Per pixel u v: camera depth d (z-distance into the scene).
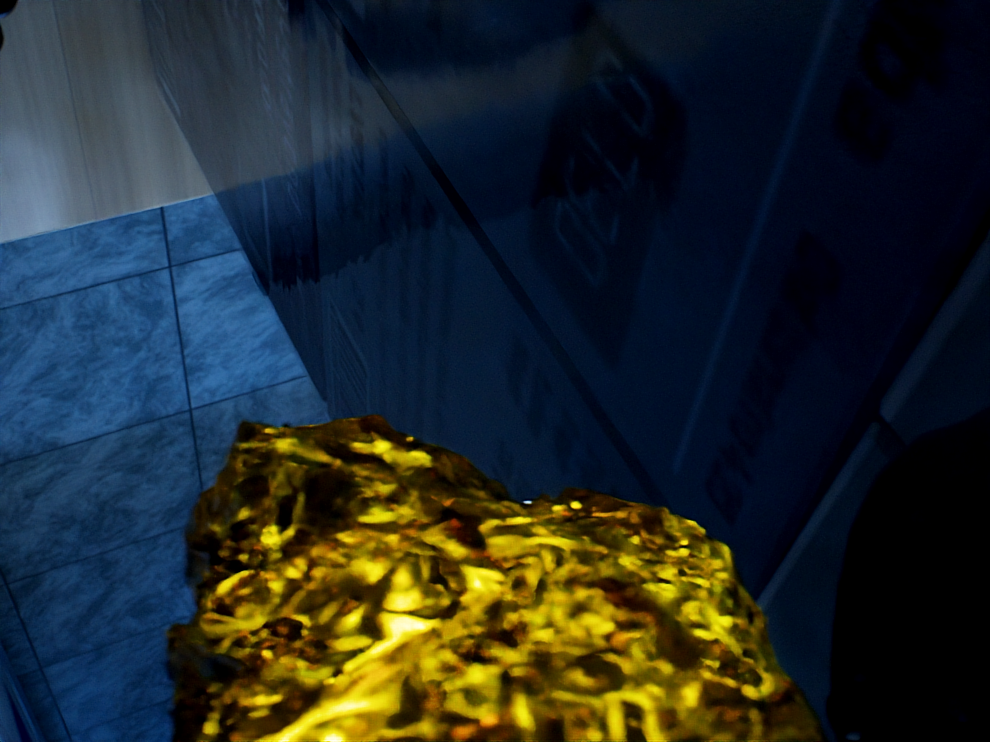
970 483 0.058
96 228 1.614
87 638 2.374
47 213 0.370
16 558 2.080
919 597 0.063
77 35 0.330
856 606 0.068
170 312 1.794
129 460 2.014
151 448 2.016
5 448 1.859
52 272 1.637
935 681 0.062
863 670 0.069
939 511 0.061
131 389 1.884
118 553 2.203
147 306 1.764
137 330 1.792
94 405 1.874
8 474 1.907
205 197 1.656
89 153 0.361
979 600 0.059
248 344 1.925
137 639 2.461
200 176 0.386
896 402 0.090
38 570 2.134
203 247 1.725
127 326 1.777
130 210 0.384
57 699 2.501
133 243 1.662
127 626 2.406
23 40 0.324
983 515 0.057
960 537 0.058
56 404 1.835
